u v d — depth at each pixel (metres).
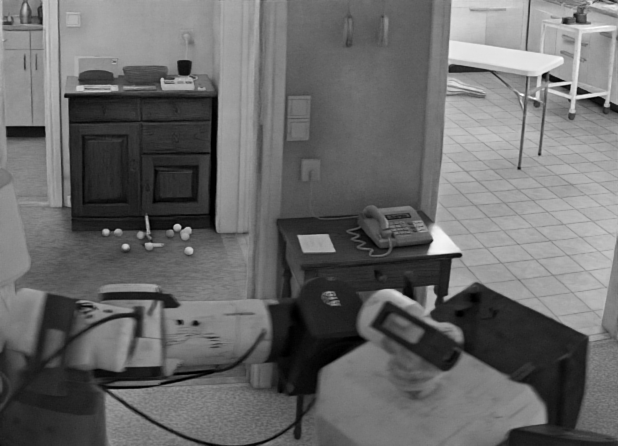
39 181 5.320
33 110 6.152
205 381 3.117
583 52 7.366
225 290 3.899
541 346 0.945
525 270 4.020
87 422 0.761
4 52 6.069
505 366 0.925
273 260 2.999
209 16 4.853
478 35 8.409
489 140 6.219
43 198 5.031
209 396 3.019
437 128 2.999
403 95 2.979
